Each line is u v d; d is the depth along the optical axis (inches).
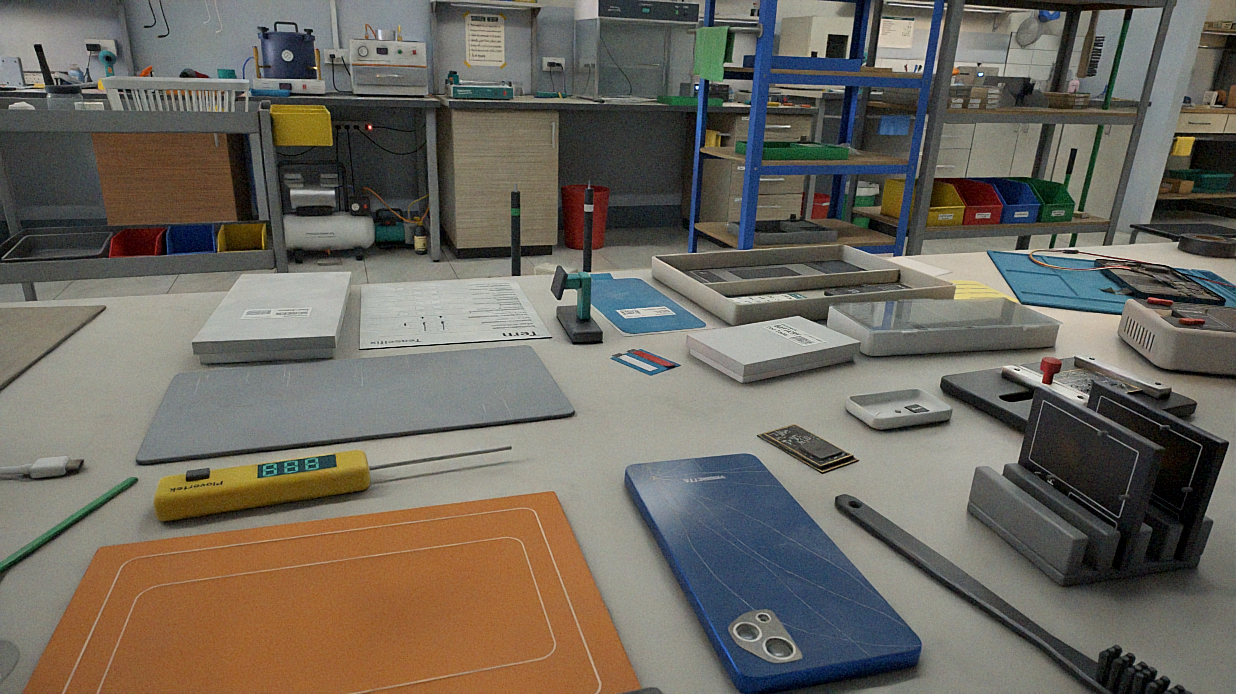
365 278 141.14
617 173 186.51
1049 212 109.09
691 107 158.11
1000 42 209.22
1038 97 111.03
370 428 17.70
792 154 93.22
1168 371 23.45
